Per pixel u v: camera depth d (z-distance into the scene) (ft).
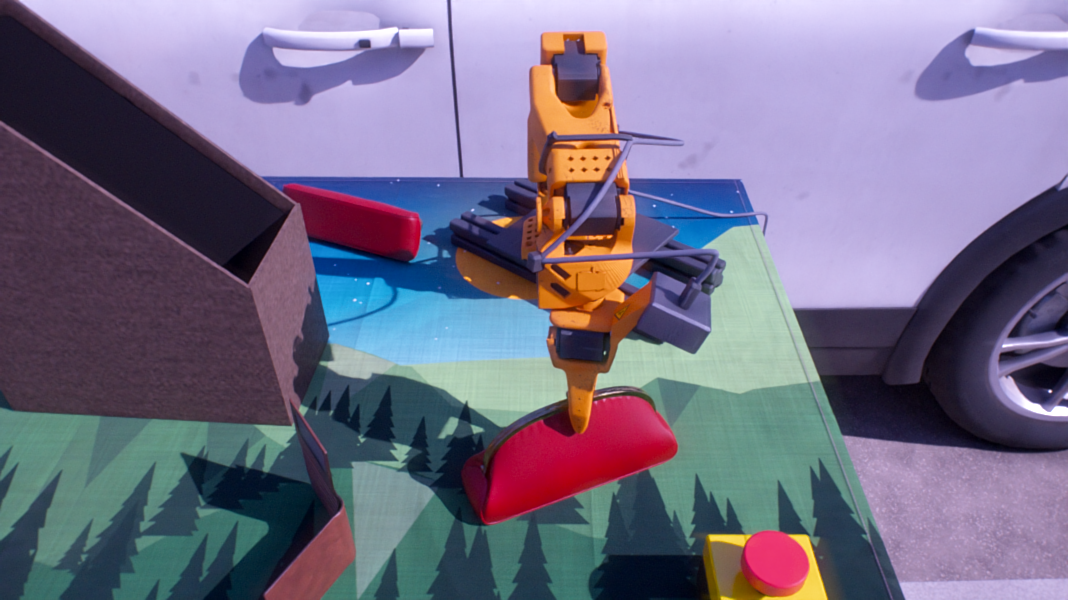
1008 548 5.037
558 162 1.658
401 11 3.483
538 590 1.764
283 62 3.608
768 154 4.015
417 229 2.682
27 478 1.995
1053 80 3.753
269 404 2.088
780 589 1.497
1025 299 4.741
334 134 3.863
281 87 3.682
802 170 4.091
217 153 2.029
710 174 4.097
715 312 2.541
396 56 3.597
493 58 3.620
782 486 1.996
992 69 3.717
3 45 1.875
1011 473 5.515
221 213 2.150
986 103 3.830
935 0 3.526
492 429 2.139
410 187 3.144
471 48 3.585
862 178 4.136
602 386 2.272
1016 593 4.785
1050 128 3.931
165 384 2.063
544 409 1.846
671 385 2.277
